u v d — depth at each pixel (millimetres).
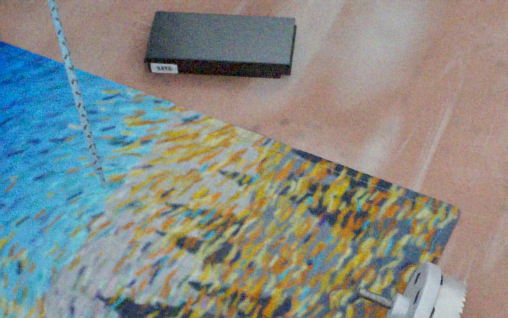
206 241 873
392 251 866
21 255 870
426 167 906
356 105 938
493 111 933
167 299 848
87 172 908
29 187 902
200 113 936
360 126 927
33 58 969
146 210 889
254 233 876
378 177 902
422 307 767
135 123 931
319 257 864
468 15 986
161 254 868
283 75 956
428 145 917
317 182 899
